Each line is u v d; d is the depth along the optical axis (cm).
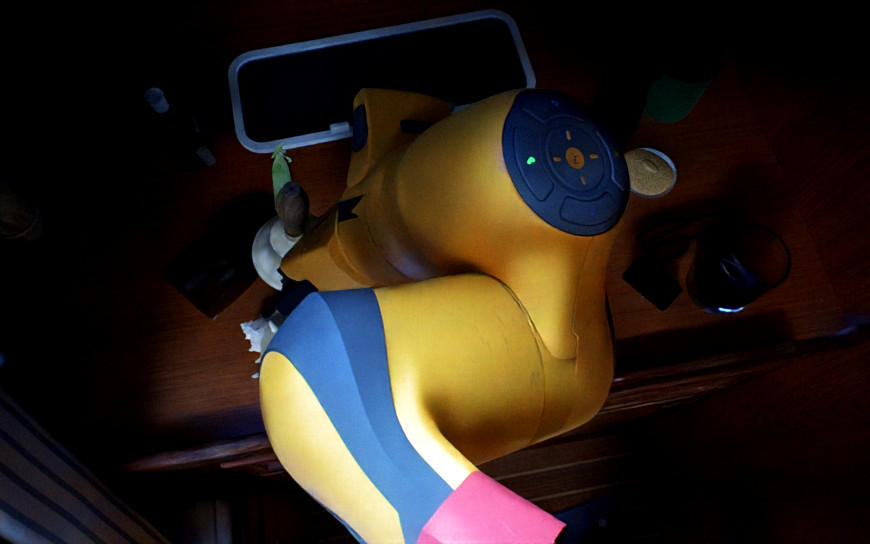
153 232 76.4
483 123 26.7
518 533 19.7
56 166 79.7
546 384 28.6
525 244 26.9
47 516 50.5
